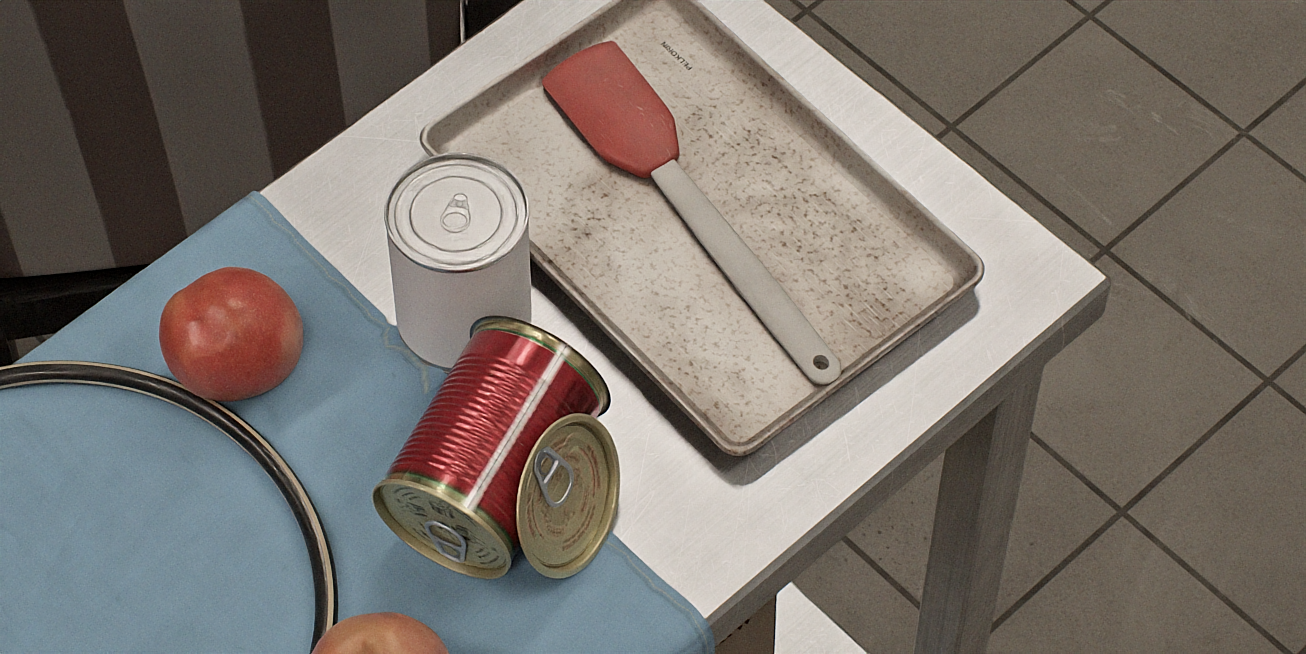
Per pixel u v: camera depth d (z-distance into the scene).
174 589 1.645
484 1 2.084
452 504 1.573
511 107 1.821
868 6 2.976
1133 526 2.640
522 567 1.645
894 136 1.802
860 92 1.821
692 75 1.830
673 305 1.736
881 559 2.630
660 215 1.772
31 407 1.714
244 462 1.689
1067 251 1.751
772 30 1.850
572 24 1.858
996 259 1.750
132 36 2.018
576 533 1.637
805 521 1.657
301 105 2.166
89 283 2.341
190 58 2.065
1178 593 2.602
